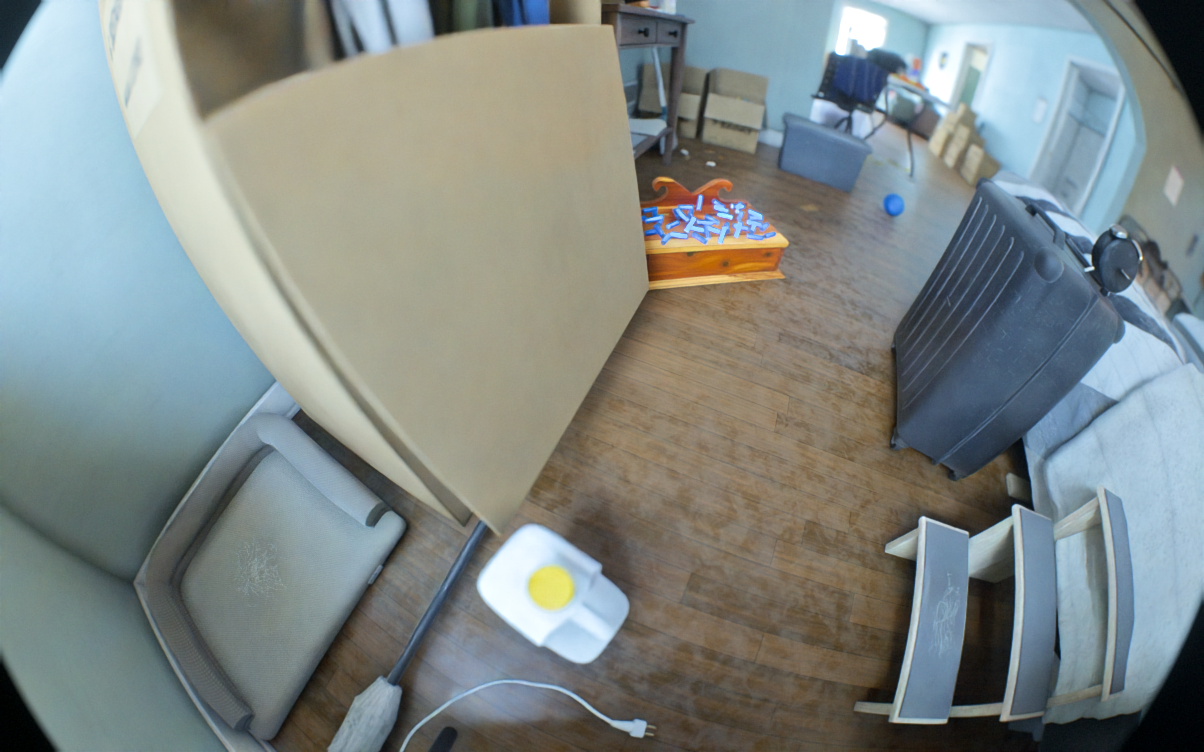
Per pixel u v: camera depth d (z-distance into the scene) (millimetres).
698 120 1932
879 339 933
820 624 489
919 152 3119
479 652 481
